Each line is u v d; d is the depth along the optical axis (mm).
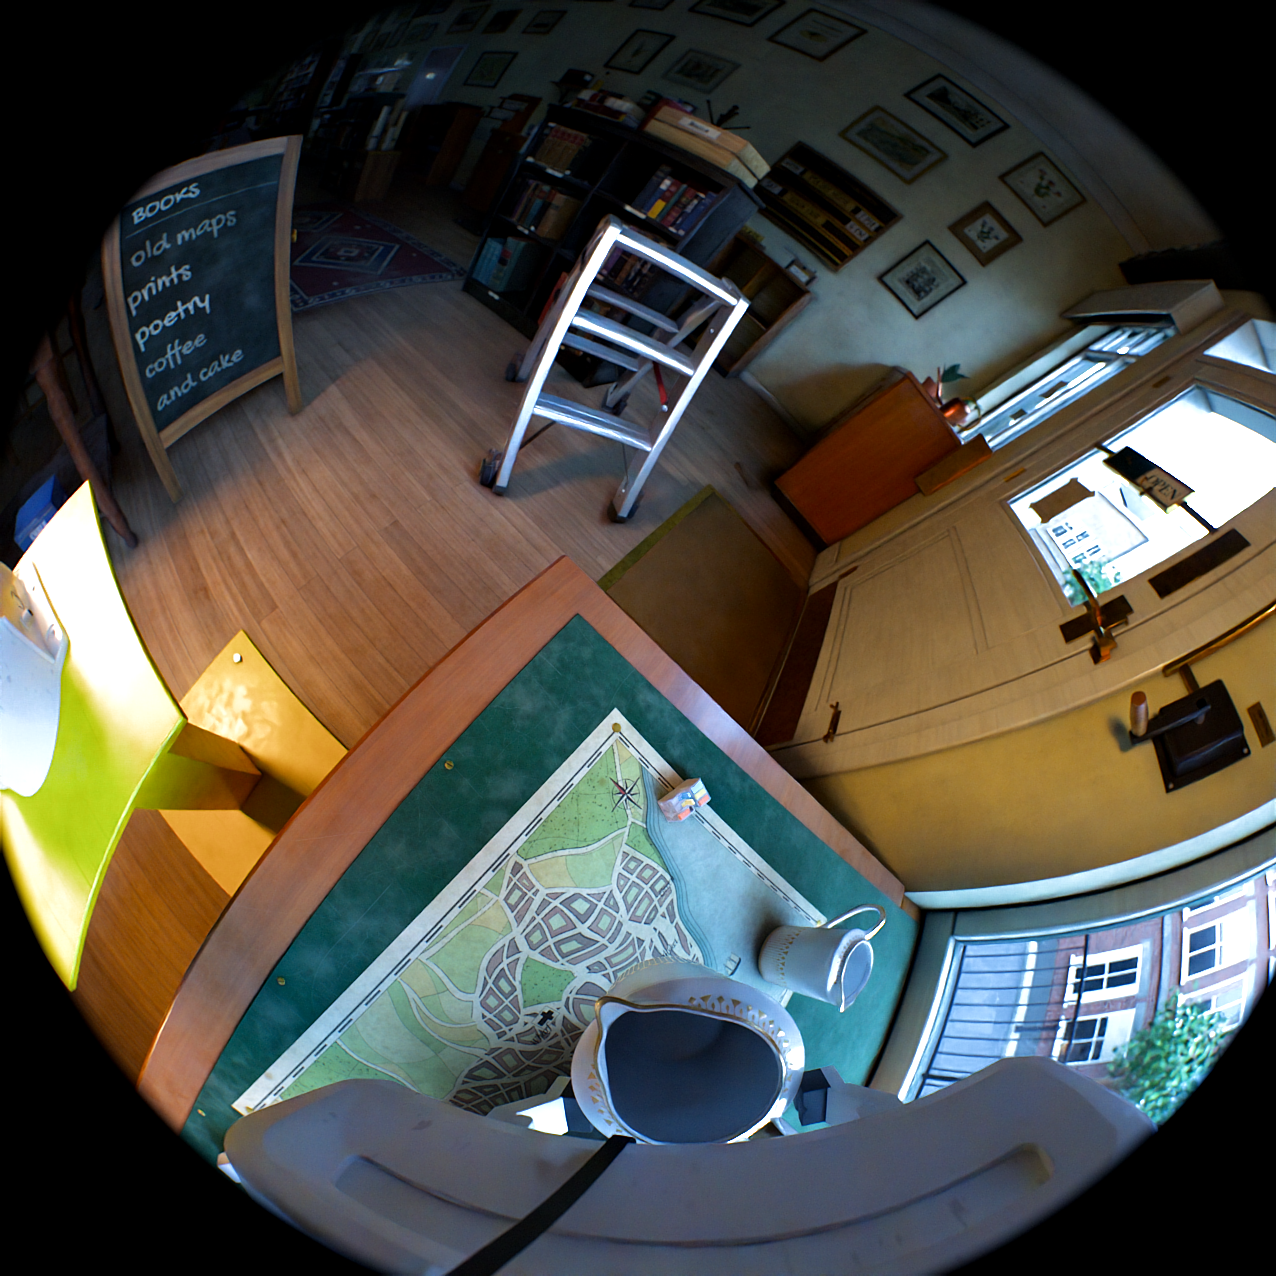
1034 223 674
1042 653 542
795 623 1641
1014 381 1462
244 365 428
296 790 507
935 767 608
